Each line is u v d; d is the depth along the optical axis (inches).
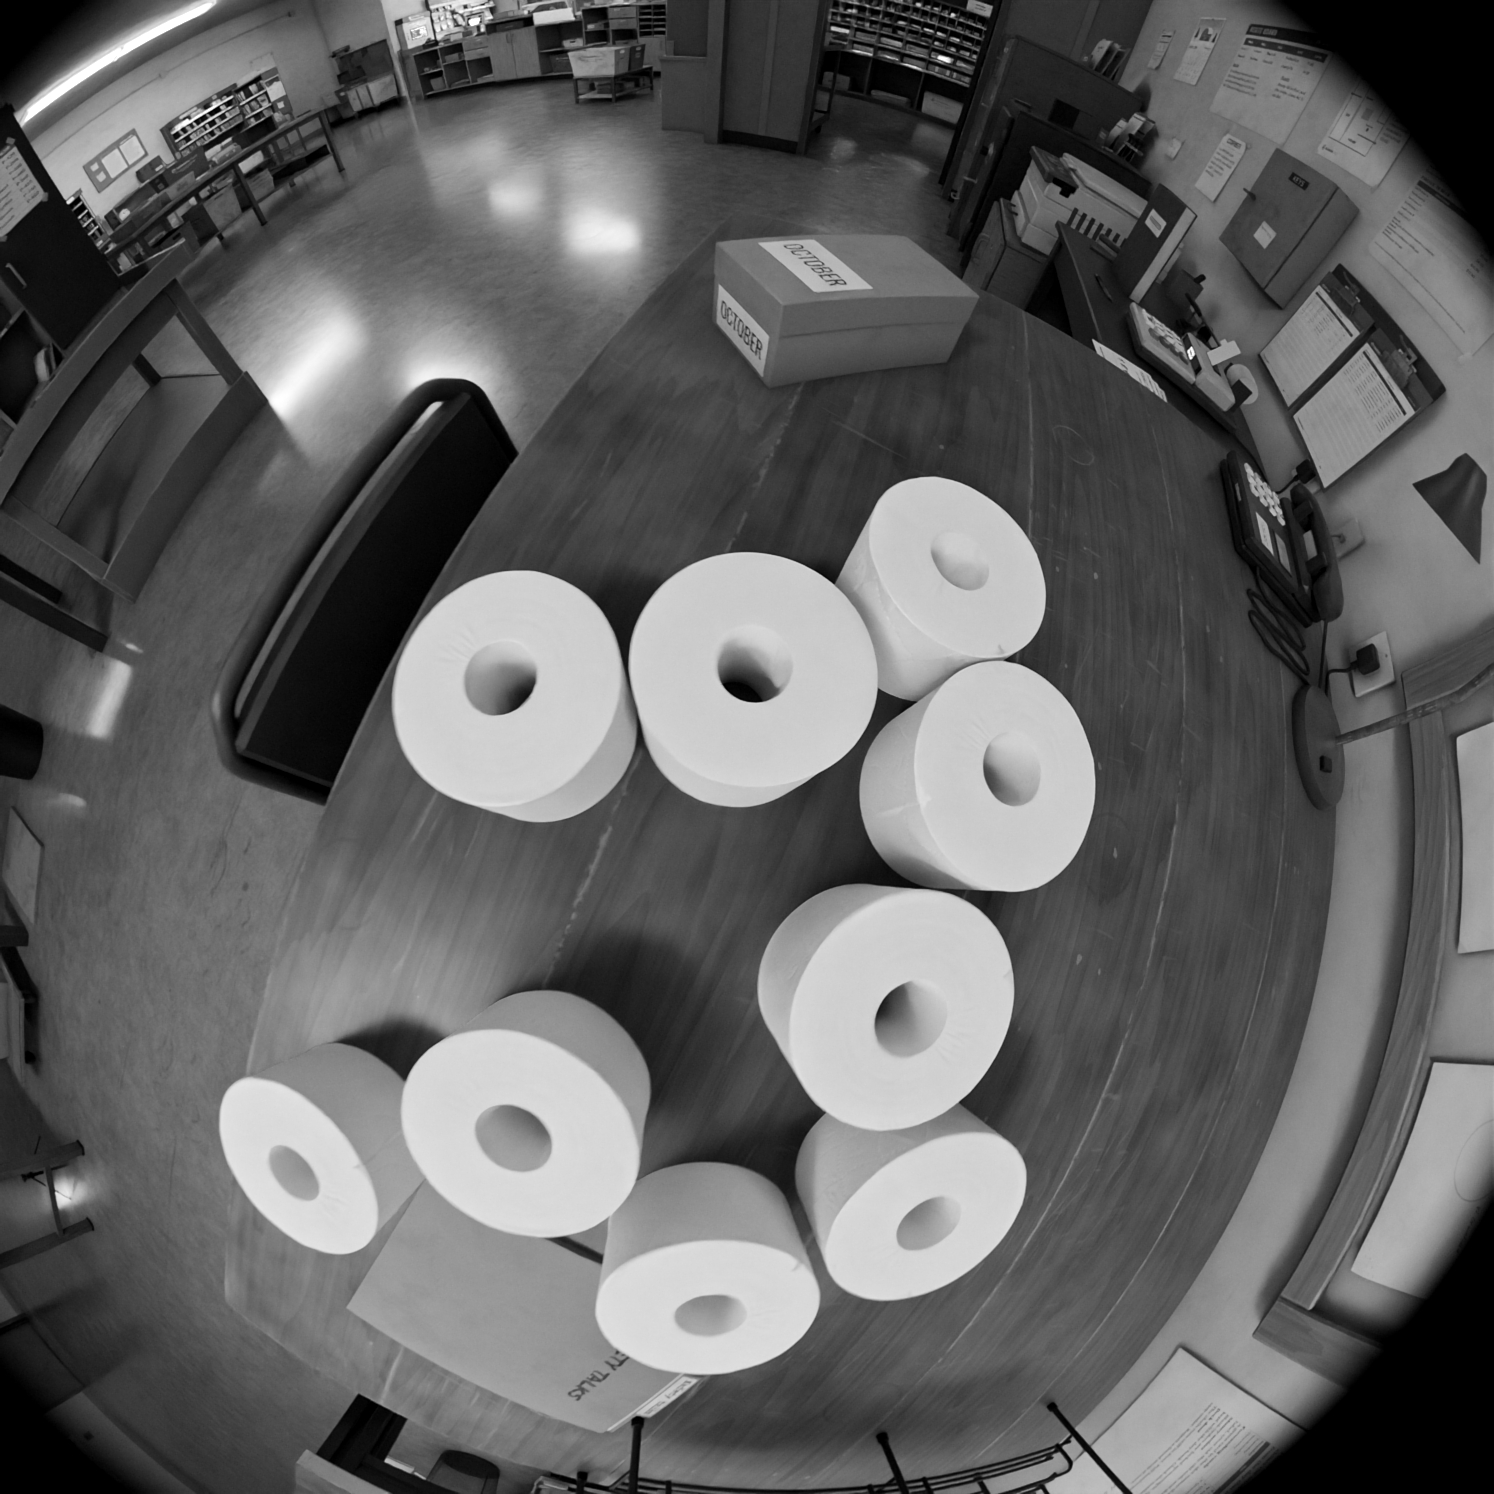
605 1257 8.52
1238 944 12.10
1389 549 10.20
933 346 17.07
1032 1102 11.29
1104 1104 11.03
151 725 45.21
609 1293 7.23
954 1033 8.88
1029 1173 10.59
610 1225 10.12
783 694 10.53
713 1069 11.89
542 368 57.26
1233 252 17.00
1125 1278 8.39
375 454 13.73
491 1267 9.70
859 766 13.88
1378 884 9.44
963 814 10.01
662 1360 6.54
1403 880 7.78
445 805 13.51
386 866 13.05
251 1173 7.35
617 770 13.14
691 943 12.73
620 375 17.47
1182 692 14.63
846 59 104.33
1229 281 21.15
